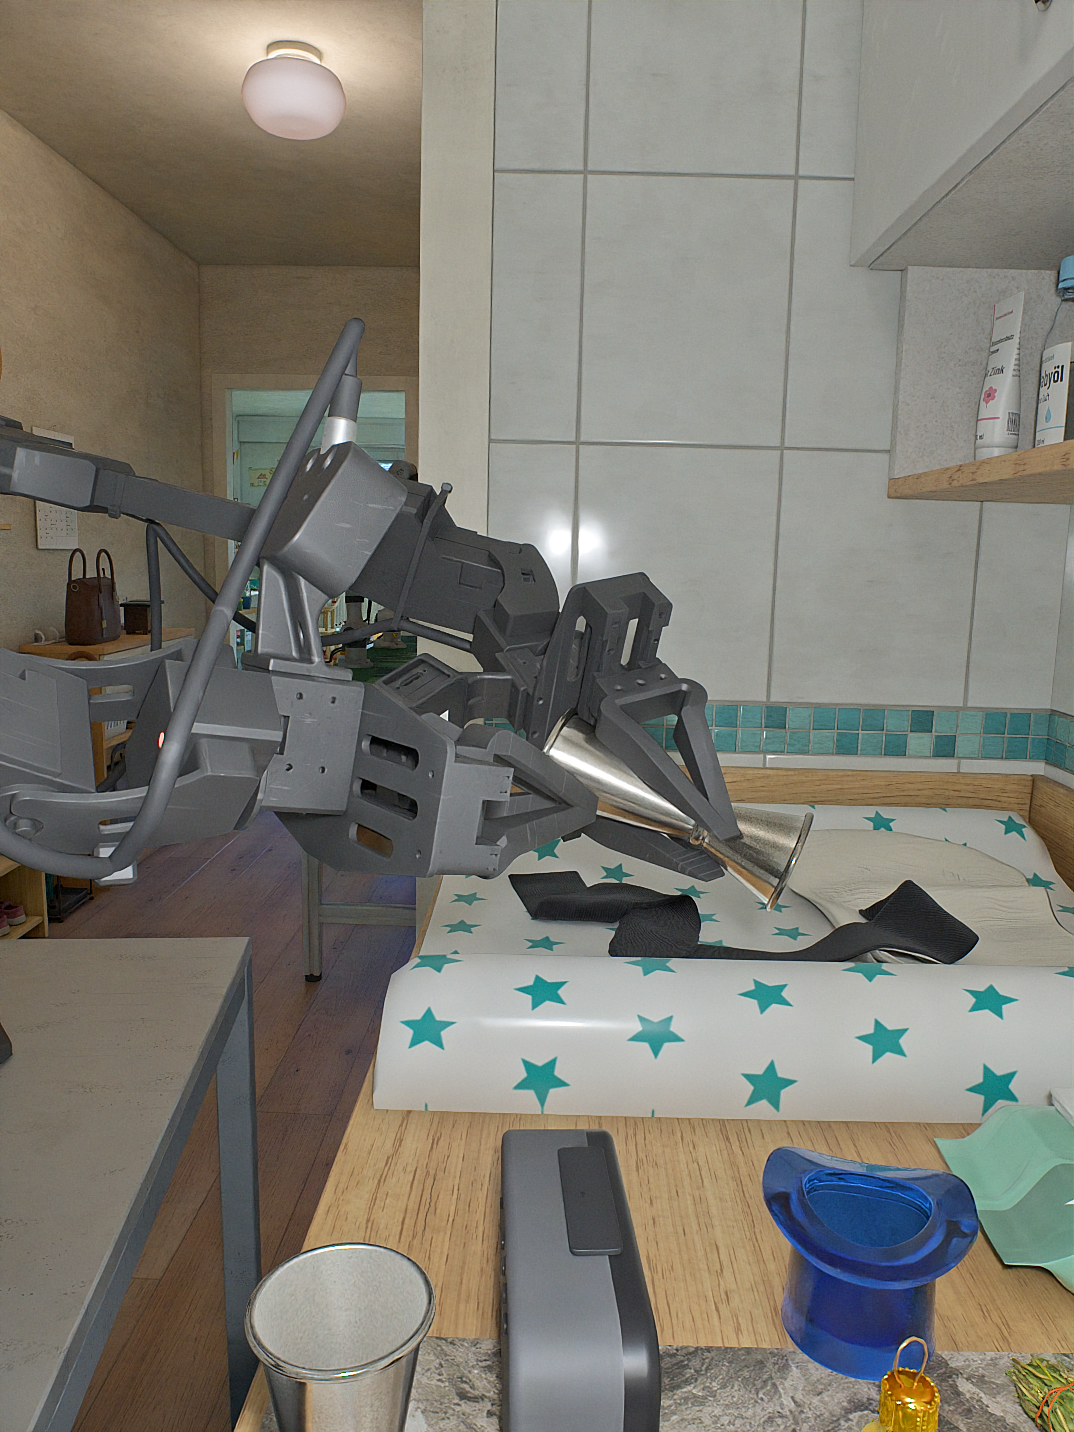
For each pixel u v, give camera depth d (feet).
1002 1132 1.610
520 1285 1.059
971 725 3.391
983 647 3.349
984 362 3.068
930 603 3.332
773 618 3.357
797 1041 1.825
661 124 3.119
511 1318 1.017
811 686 3.383
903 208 2.584
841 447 3.260
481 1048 1.830
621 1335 0.999
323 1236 1.509
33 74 9.689
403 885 12.153
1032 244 2.782
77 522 12.574
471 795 1.009
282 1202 6.185
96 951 2.856
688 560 3.328
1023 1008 1.849
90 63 9.462
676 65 3.092
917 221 2.658
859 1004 1.852
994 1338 1.329
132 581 14.272
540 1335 0.995
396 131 10.989
